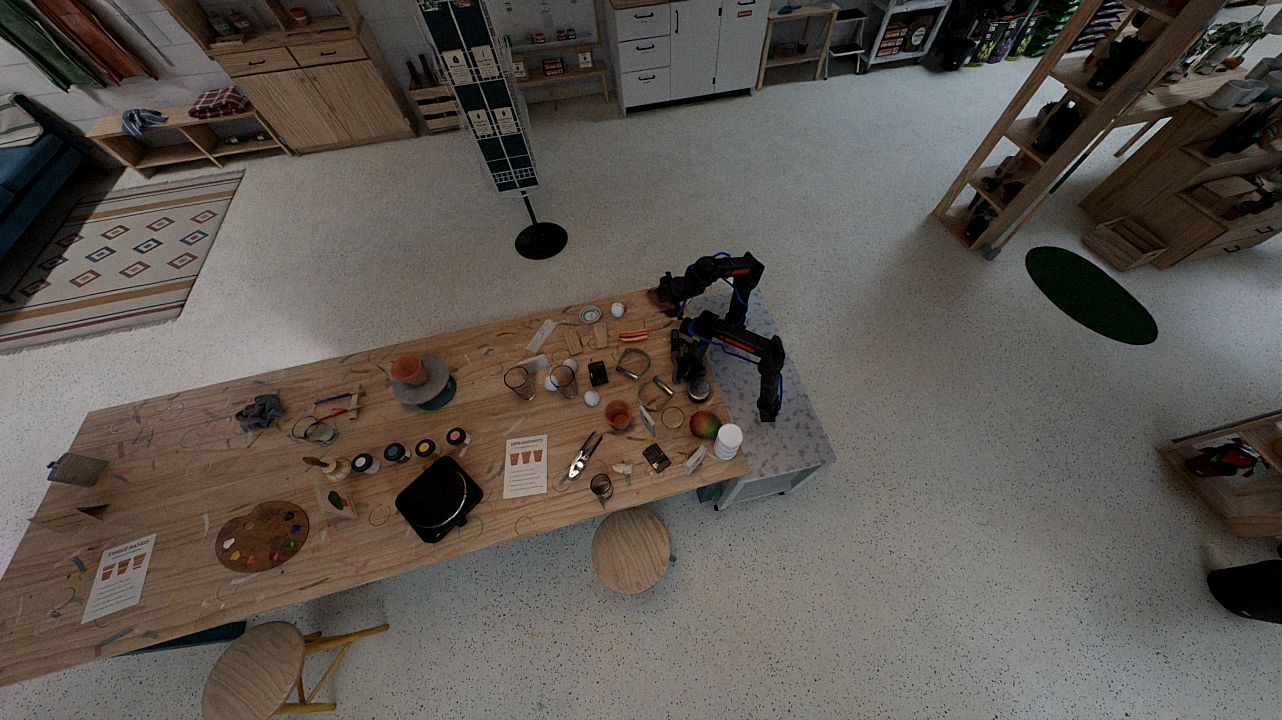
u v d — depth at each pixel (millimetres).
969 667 1672
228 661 1356
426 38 3445
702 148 3629
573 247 2997
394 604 1823
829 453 1461
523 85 3721
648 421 1349
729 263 1271
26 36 2814
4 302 2800
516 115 2104
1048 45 4335
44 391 2430
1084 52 4462
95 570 1239
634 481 1354
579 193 3326
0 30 2762
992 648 1703
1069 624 1743
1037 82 2258
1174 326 2541
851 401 2308
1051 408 2266
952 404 2288
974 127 3733
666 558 1498
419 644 1743
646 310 1732
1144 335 2503
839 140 3660
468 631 1765
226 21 2982
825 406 2295
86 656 1126
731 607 1796
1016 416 2244
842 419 2252
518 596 1831
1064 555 1881
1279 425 2193
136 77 3175
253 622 1796
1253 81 2387
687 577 1860
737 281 1425
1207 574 1832
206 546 1270
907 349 2485
